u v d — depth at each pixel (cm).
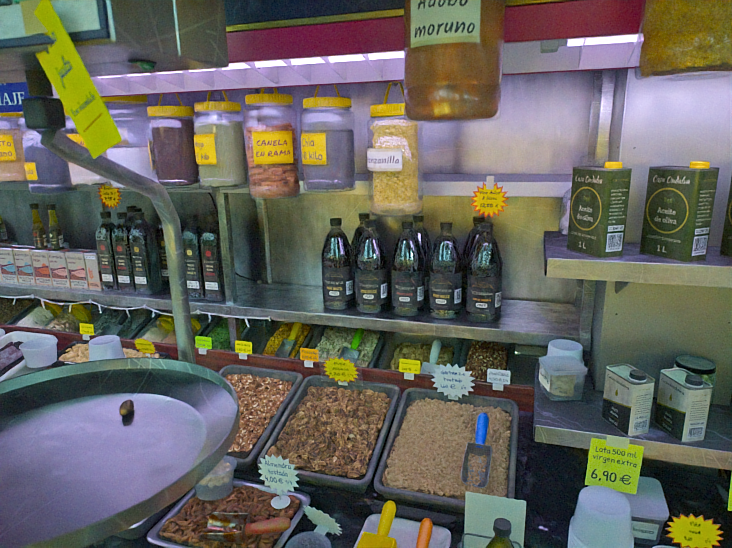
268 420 154.5
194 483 58.6
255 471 146.1
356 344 184.6
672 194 104.4
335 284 171.8
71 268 204.4
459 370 150.6
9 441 72.4
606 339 132.0
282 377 174.0
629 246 120.7
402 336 195.3
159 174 147.3
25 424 76.7
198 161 141.6
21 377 82.9
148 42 50.4
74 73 48.2
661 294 125.4
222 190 171.3
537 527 123.2
